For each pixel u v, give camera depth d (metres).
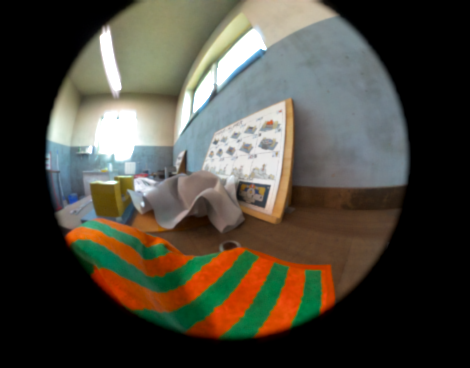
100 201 0.099
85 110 0.918
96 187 0.098
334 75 0.129
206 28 0.790
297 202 0.235
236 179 0.311
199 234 0.148
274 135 0.256
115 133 1.739
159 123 2.355
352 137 0.128
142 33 0.496
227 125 0.534
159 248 0.069
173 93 2.453
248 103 0.408
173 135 2.570
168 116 2.492
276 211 0.180
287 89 0.261
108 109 1.450
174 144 2.323
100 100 1.225
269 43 0.268
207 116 0.745
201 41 1.044
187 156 1.203
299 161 0.252
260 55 0.317
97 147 1.395
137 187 0.357
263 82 0.335
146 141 2.160
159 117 2.350
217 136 0.559
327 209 0.160
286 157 0.210
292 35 0.174
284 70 0.254
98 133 1.379
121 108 1.698
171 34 0.754
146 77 1.547
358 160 0.117
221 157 0.435
